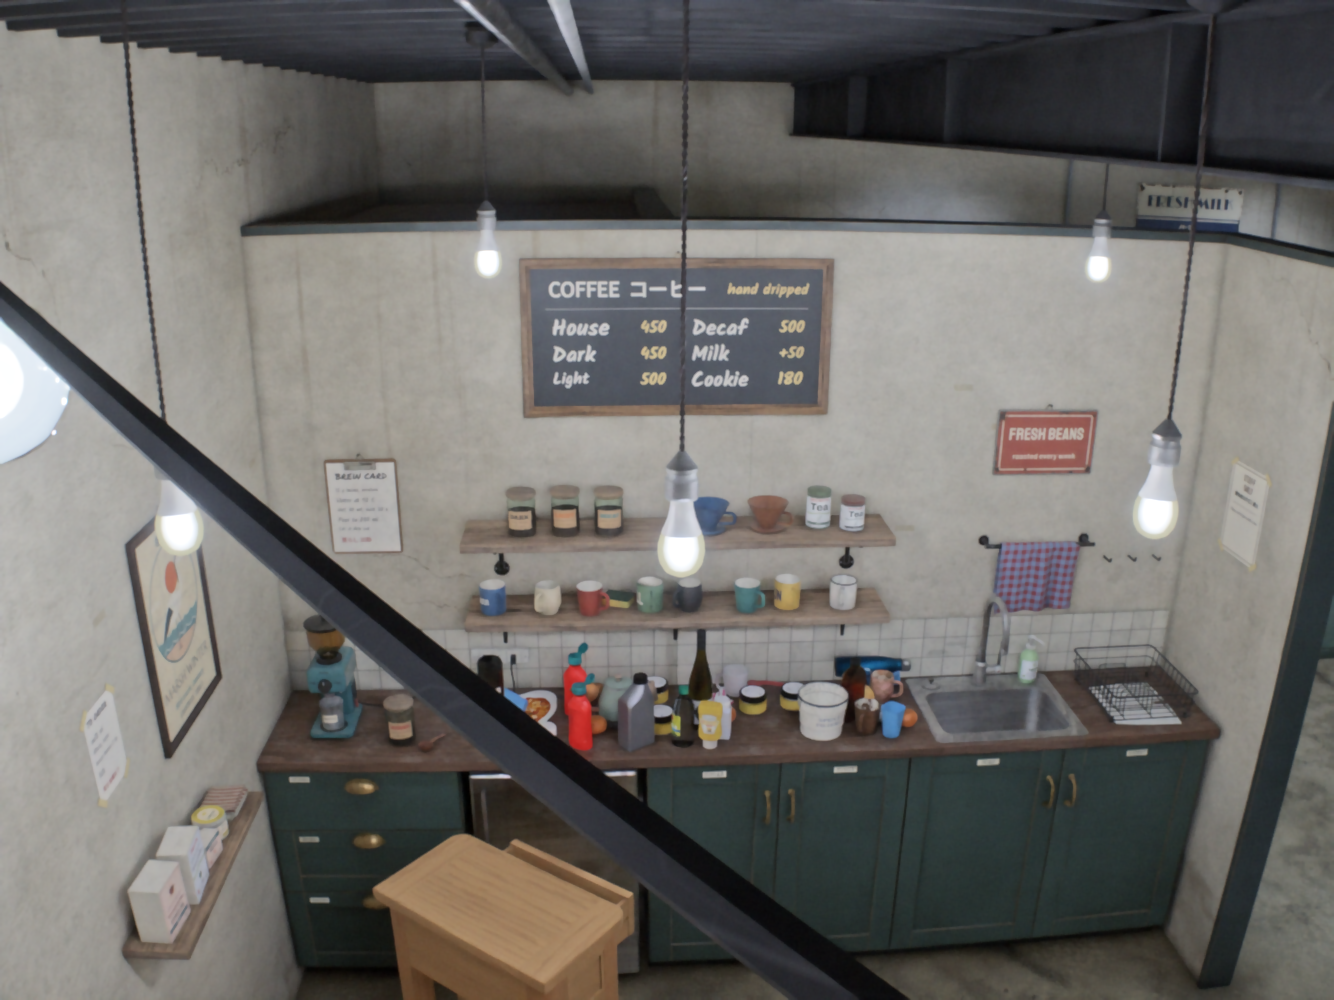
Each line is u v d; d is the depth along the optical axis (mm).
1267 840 3290
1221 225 5447
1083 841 3540
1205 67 1645
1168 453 1441
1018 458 3534
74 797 2032
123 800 2257
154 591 2462
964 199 5322
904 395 3442
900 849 3491
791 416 3438
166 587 2535
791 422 3444
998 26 2086
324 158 4075
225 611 2975
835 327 3355
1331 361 2844
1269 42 1466
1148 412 3522
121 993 2167
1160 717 3446
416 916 2764
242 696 3094
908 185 5281
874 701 3435
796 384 3396
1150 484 1470
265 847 3235
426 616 3568
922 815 3439
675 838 86
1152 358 3462
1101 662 3811
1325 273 2852
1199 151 1329
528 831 3338
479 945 2651
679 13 2038
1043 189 5331
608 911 2787
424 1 1815
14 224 1833
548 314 3268
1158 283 3381
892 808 3421
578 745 3307
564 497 3296
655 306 3285
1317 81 1364
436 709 100
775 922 80
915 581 3657
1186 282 1383
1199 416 3540
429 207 4927
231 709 2994
